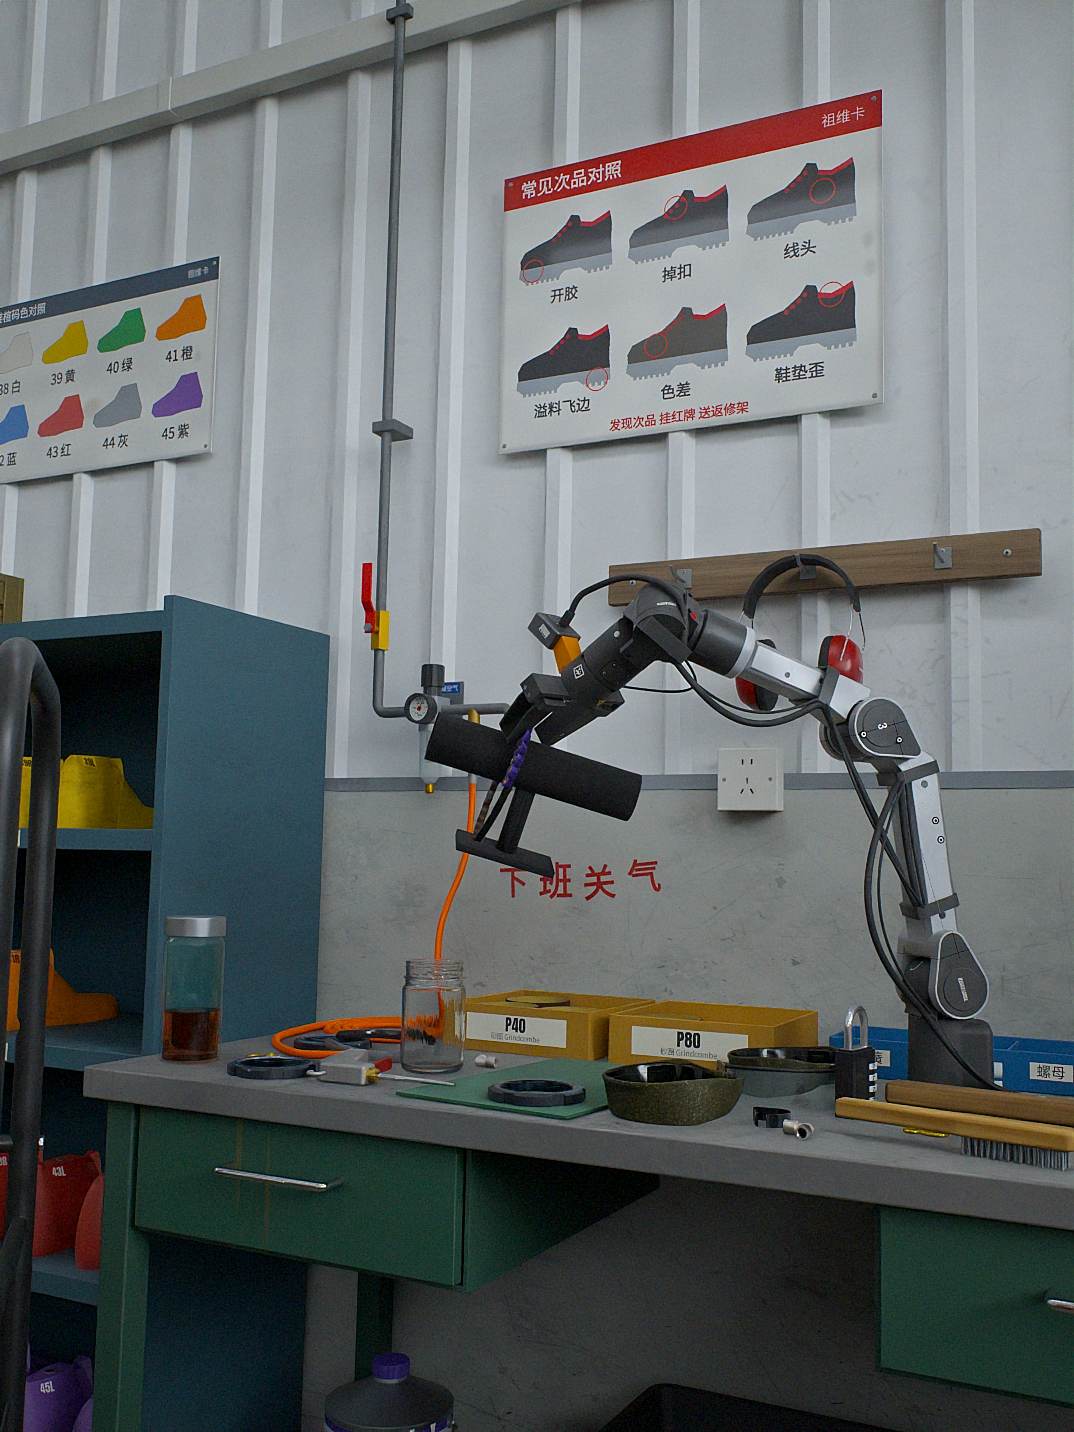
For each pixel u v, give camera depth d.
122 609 2.461
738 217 1.952
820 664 1.732
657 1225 1.865
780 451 1.911
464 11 2.166
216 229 2.445
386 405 2.146
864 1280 1.732
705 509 1.955
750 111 1.984
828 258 1.884
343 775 2.196
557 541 2.041
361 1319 1.974
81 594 2.499
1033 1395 1.083
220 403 2.401
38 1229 1.906
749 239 1.941
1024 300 1.777
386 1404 1.686
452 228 2.185
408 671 2.163
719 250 1.961
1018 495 1.756
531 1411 1.924
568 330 2.064
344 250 2.283
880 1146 1.200
